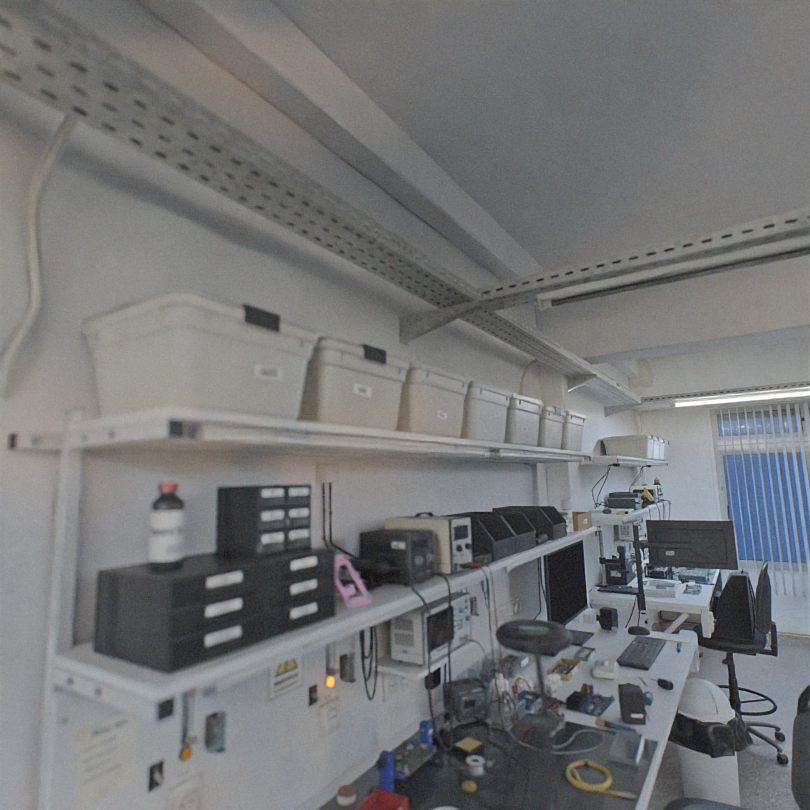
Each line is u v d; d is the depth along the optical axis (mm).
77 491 982
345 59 1678
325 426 1113
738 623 3434
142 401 925
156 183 1240
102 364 992
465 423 1814
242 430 956
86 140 1111
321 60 1630
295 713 1347
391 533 1468
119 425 892
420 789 1379
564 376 3435
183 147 1009
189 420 853
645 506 4371
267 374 1025
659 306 3117
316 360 1187
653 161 2272
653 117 1991
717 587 5681
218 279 1363
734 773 2799
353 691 1540
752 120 2023
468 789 1363
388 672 1568
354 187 1918
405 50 1649
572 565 2733
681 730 2876
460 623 1755
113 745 972
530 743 1602
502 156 2207
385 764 1342
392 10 1507
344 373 1229
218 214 1384
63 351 1031
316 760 1391
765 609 3353
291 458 1515
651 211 2706
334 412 1201
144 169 1217
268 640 972
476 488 2511
